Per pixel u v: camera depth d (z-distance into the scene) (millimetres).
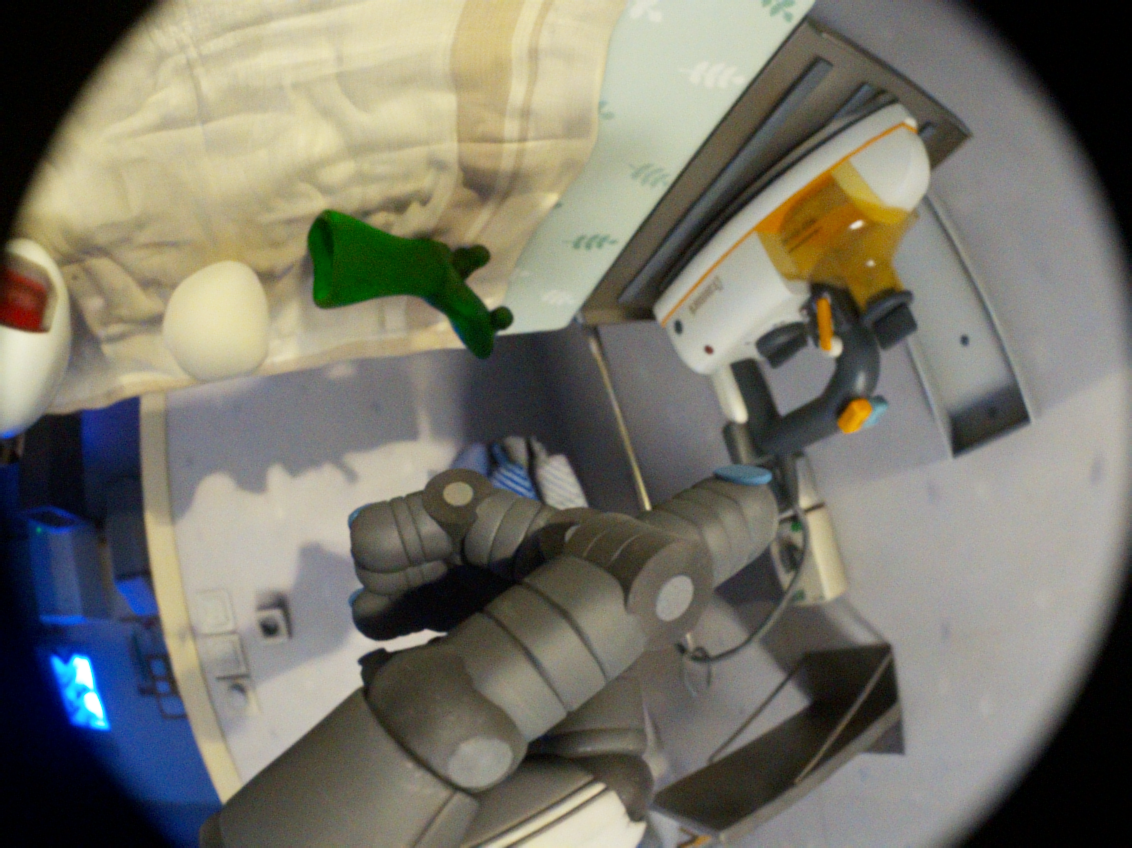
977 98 316
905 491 505
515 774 87
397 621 167
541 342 1344
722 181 303
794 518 617
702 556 105
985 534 406
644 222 340
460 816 74
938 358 443
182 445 954
